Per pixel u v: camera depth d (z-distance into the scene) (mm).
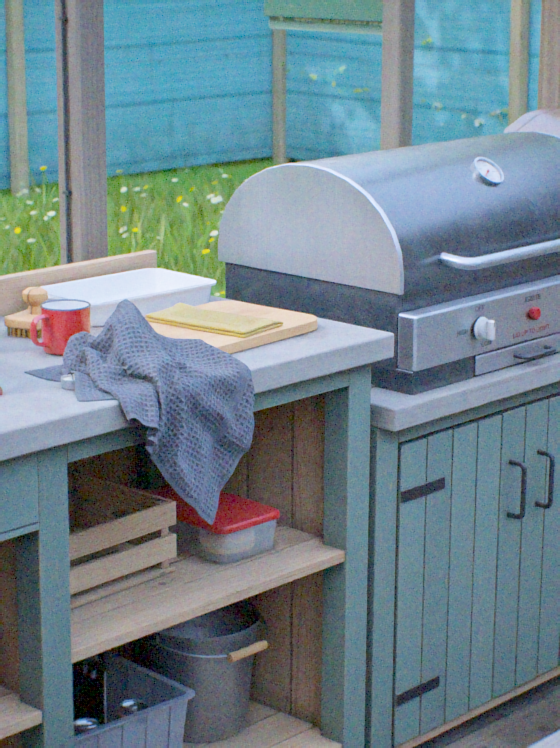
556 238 3738
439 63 12850
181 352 3069
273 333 3228
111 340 2973
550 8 4667
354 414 3330
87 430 2809
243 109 13862
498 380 3567
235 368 3027
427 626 3597
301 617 3553
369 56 13319
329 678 3473
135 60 13069
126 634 3011
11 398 2864
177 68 13369
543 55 4706
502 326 3597
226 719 3482
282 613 3587
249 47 13794
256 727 3549
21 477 2775
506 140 3890
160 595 3166
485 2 12434
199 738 3477
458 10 12624
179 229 10569
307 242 3536
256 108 13950
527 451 3743
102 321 3339
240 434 3028
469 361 3547
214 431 3011
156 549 3228
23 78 12316
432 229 3469
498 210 3619
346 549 3384
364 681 3490
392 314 3433
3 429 2698
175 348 3076
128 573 3185
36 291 3258
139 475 3743
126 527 3162
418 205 3476
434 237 3468
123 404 2839
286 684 3614
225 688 3455
